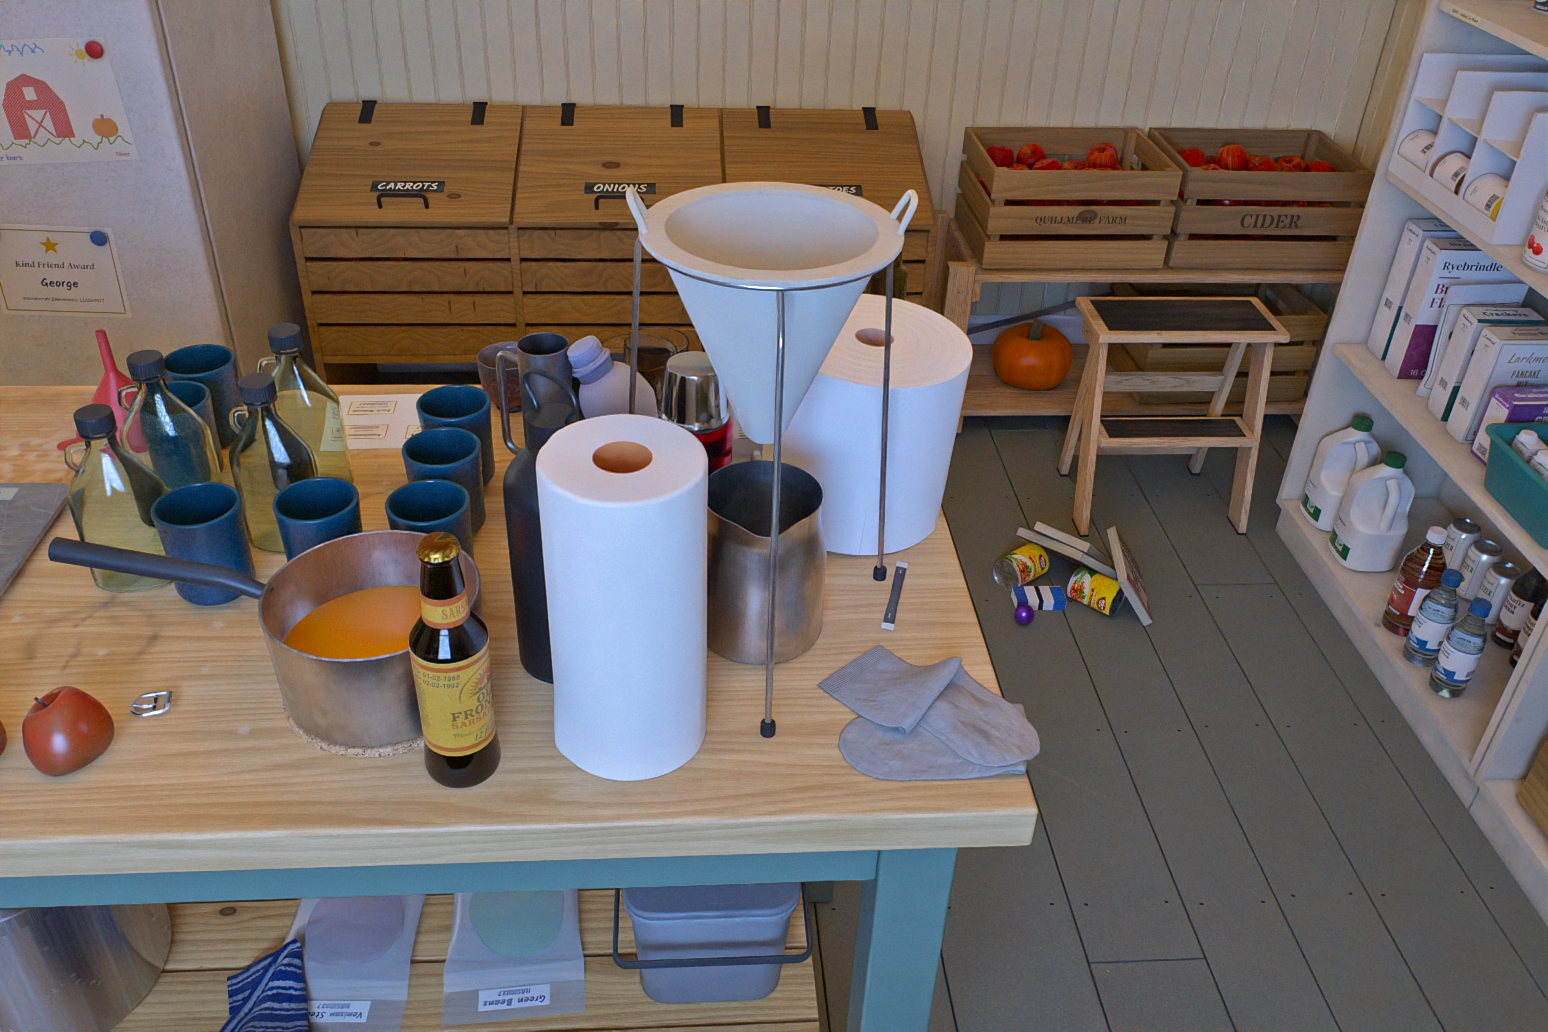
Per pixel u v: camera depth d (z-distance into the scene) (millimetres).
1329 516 2840
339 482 1252
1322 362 2772
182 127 2346
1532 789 2155
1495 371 2320
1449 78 2426
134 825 1020
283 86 2961
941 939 1216
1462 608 2647
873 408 1245
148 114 2295
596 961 1704
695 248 1080
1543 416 2278
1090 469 2935
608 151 2983
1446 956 2049
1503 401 2284
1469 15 2267
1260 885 2155
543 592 1109
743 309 980
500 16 3056
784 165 2984
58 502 1356
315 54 3075
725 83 3183
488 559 1329
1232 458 3313
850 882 2130
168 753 1086
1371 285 2675
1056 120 3292
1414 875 2185
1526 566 2683
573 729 1066
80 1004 1532
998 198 2998
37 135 2301
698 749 1107
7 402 1560
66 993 1510
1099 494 3148
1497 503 2237
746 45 3133
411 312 2924
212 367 1489
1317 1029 1931
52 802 1036
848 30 3130
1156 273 3129
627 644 993
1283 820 2279
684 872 1152
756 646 1189
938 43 3162
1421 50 2405
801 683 1186
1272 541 3005
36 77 2246
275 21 3027
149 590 1267
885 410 1203
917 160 3024
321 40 3058
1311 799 2323
